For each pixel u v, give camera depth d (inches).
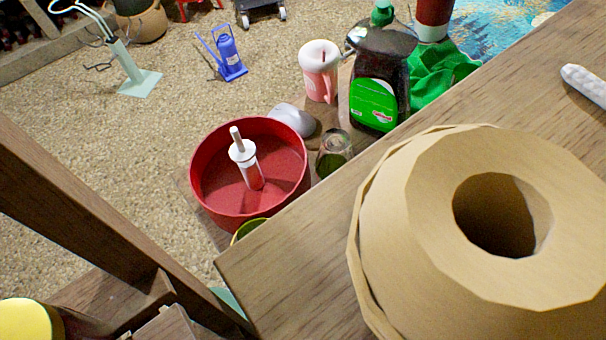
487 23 33.77
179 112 76.19
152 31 87.55
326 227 6.27
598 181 3.48
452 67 30.27
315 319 5.47
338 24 86.41
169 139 72.34
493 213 4.43
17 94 85.61
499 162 3.84
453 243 3.40
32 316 10.05
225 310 23.00
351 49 79.30
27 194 9.12
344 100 30.56
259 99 75.64
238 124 26.63
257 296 5.75
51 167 9.99
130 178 68.07
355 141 28.09
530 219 3.94
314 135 28.86
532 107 7.18
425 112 7.41
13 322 10.02
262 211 21.87
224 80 80.07
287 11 91.60
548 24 8.44
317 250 6.06
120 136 74.31
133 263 13.50
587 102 7.10
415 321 3.40
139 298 13.96
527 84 7.52
